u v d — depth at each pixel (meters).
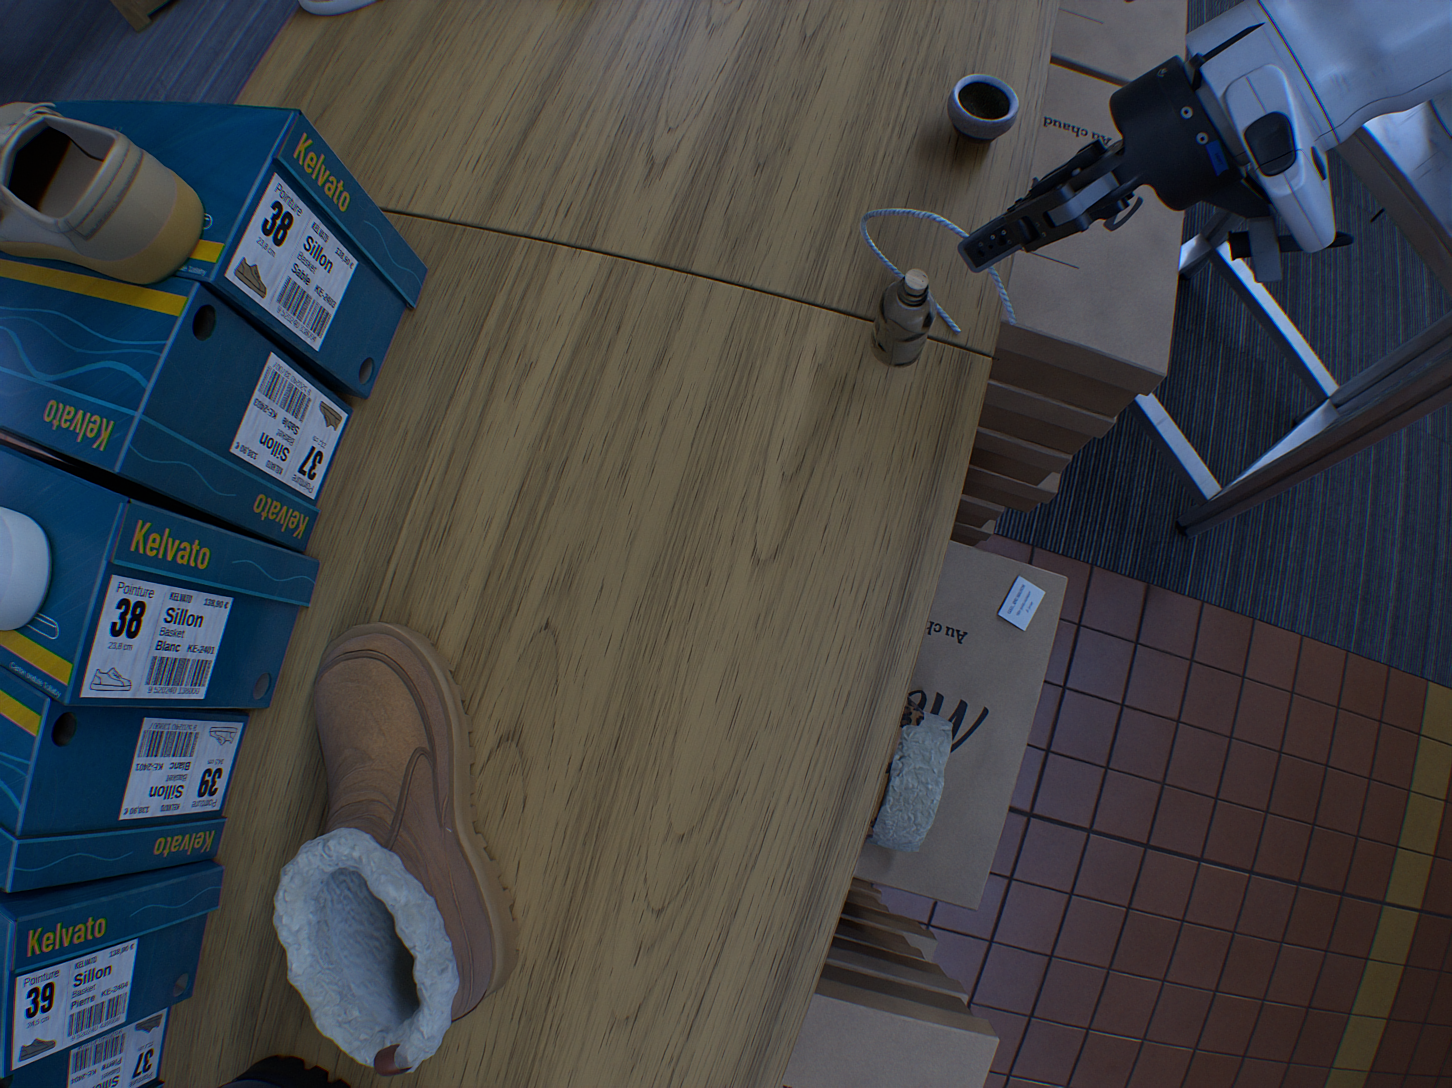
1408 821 1.235
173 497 0.453
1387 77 0.282
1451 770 1.246
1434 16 0.247
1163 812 1.282
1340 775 1.266
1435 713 1.268
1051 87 0.733
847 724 0.566
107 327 0.421
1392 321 1.419
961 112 0.602
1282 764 1.280
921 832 0.665
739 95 0.669
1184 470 1.256
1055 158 0.717
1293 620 1.325
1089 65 0.737
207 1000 0.551
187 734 0.515
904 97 0.660
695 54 0.681
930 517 0.590
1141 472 1.393
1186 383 1.419
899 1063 0.580
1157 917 1.249
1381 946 1.195
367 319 0.594
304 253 0.495
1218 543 1.361
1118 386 0.715
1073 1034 1.221
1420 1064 1.133
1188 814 1.278
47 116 0.359
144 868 0.485
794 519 0.595
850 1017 0.590
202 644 0.491
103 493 0.396
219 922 0.563
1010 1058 1.222
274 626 0.572
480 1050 0.537
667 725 0.574
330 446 0.613
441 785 0.528
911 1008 0.611
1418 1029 1.150
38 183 0.428
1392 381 1.095
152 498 0.593
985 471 1.038
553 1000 0.541
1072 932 1.257
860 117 0.658
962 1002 0.680
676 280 0.636
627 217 0.651
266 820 0.577
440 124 0.684
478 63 0.695
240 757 0.587
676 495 0.604
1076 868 1.277
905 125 0.654
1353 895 1.223
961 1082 0.574
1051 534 1.383
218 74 1.724
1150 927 1.247
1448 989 1.158
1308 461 0.973
